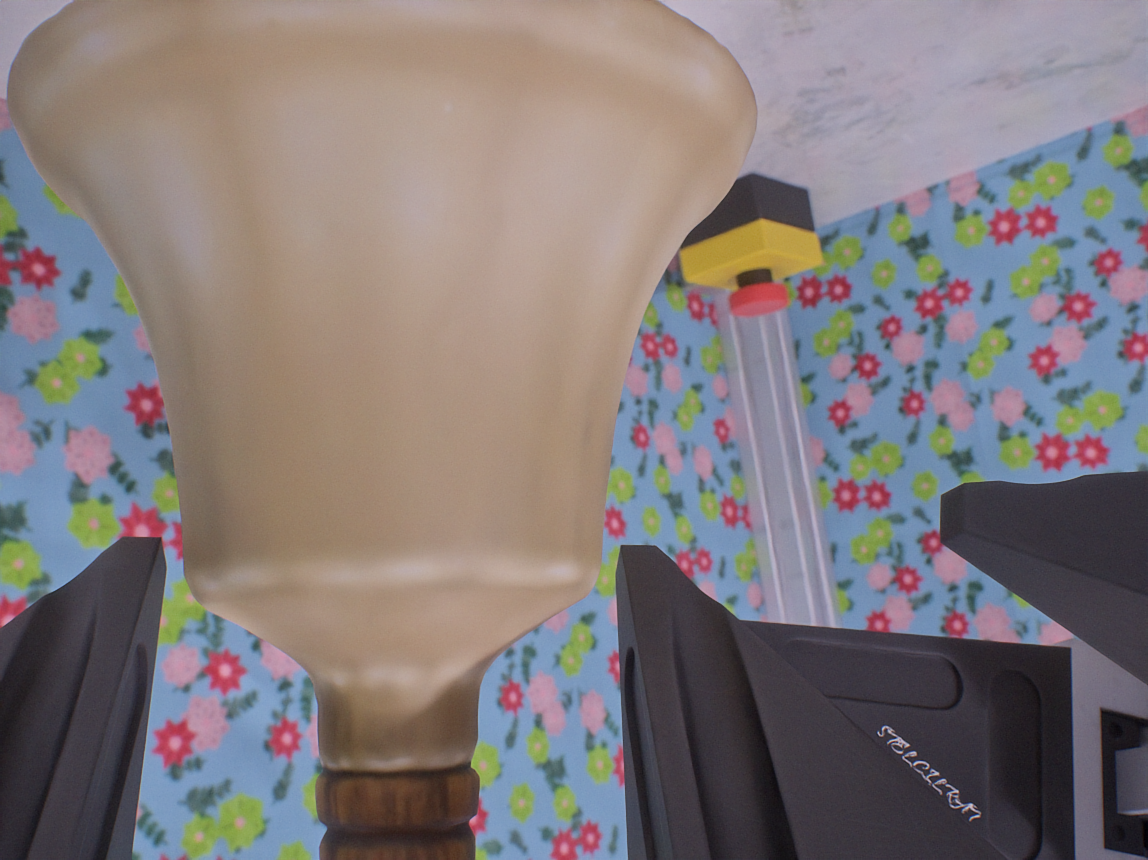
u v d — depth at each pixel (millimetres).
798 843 110
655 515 861
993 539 120
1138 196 800
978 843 111
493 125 115
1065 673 193
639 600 134
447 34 109
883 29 639
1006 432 852
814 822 112
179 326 124
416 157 114
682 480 892
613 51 115
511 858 699
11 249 565
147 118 117
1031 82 735
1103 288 813
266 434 118
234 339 120
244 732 596
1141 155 800
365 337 117
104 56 114
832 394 943
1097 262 816
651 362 896
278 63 110
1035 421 839
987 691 188
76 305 582
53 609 126
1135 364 798
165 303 125
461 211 116
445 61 111
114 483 576
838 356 941
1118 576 116
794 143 777
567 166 120
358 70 110
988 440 861
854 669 183
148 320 130
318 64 110
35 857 102
